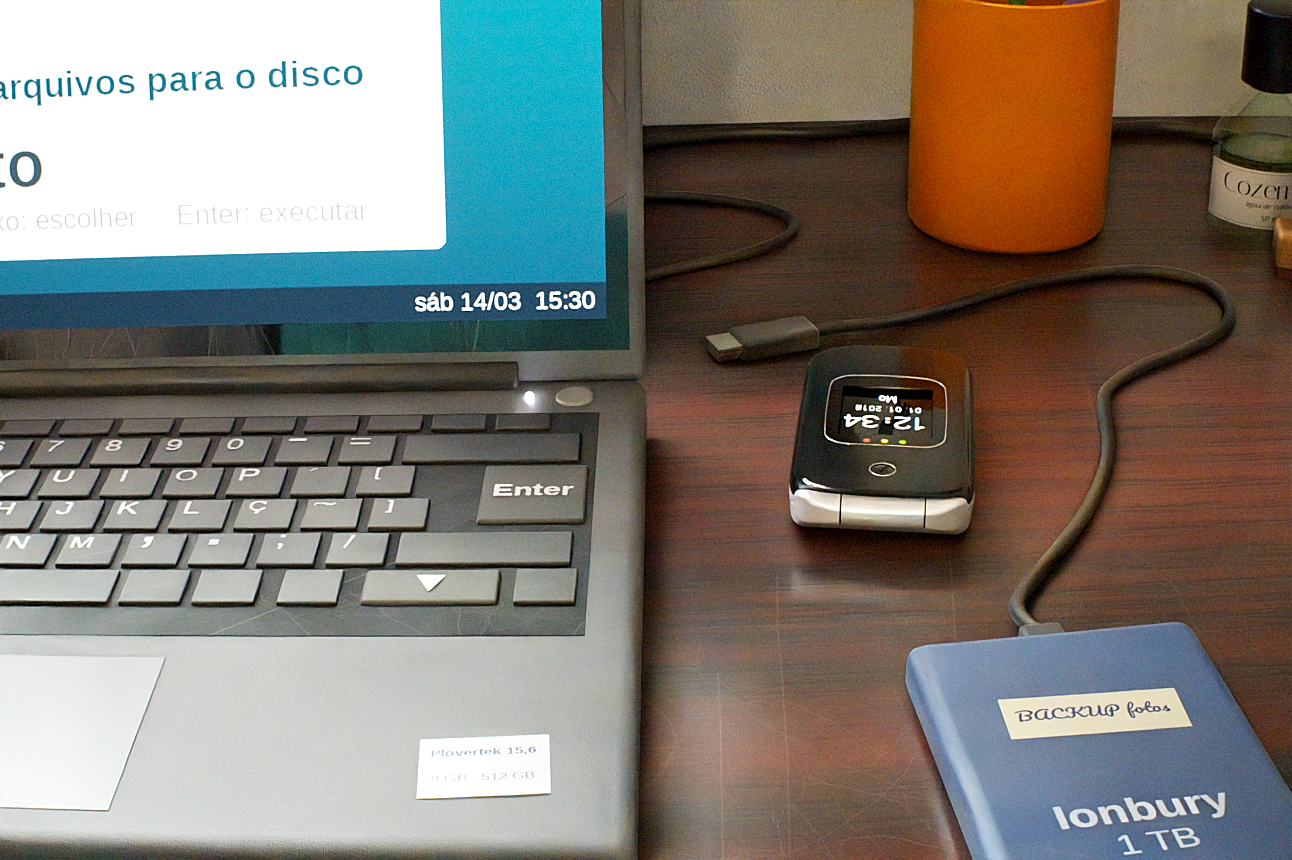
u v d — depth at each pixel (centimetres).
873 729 48.7
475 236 60.8
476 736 45.7
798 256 75.4
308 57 59.7
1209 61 91.2
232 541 53.5
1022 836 42.5
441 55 59.6
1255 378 65.3
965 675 48.1
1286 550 55.5
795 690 50.2
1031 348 67.8
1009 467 60.3
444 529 54.1
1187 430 62.2
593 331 61.3
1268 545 55.7
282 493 56.1
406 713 46.5
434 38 59.5
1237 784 43.8
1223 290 70.8
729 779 47.1
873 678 50.6
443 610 50.5
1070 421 62.9
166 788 44.1
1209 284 71.5
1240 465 60.0
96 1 59.5
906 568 55.3
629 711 46.6
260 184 60.6
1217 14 90.1
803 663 51.3
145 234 61.0
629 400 60.8
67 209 60.9
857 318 70.3
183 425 59.7
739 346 67.0
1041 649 49.0
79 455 58.1
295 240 60.9
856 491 55.4
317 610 50.6
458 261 60.9
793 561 55.8
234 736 45.8
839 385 61.2
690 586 54.8
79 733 45.9
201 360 61.9
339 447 58.5
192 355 61.8
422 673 48.0
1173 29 90.4
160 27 59.6
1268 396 64.1
